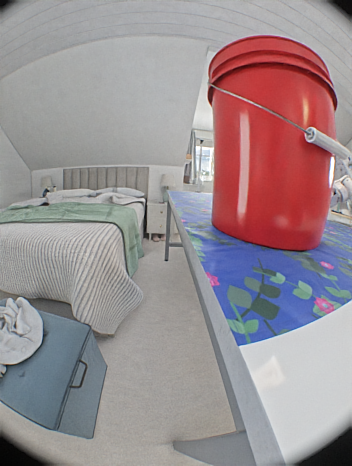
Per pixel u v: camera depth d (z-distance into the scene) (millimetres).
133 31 722
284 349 59
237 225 246
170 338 792
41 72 878
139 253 1219
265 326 80
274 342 66
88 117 1607
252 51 136
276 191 192
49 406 124
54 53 737
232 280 137
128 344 720
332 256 175
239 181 230
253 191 214
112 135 1918
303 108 139
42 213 860
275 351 60
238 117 204
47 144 1862
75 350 326
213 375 540
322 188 169
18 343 220
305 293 106
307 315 80
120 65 1069
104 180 2414
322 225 192
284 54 114
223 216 273
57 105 1343
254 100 174
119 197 1681
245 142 207
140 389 459
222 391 443
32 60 686
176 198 842
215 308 116
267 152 186
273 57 126
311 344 55
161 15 546
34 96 1116
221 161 263
